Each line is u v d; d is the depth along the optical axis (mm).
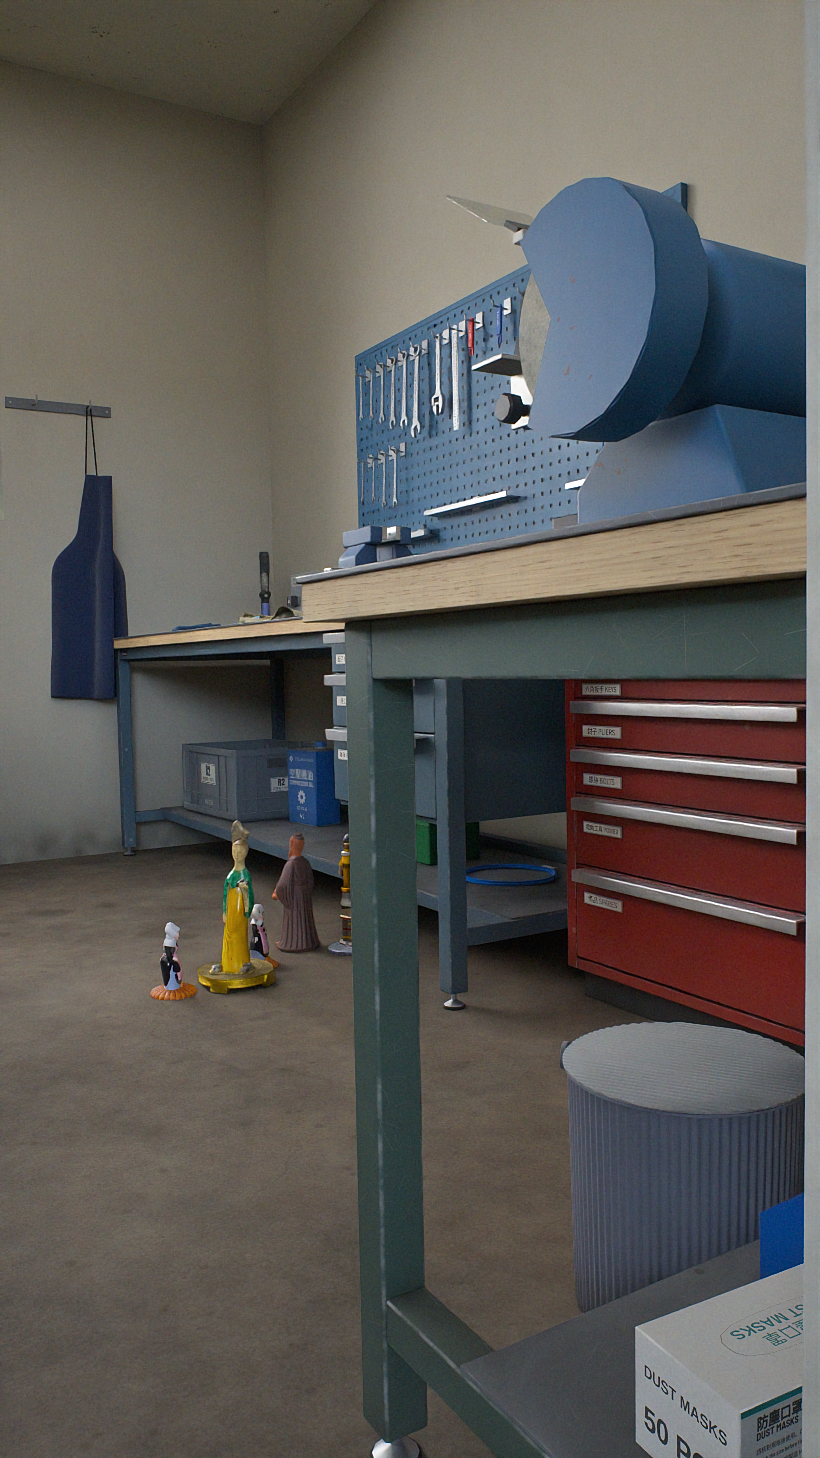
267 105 4340
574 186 737
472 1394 821
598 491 862
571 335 747
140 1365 1114
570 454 2896
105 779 4279
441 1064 1947
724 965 1939
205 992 2411
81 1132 1686
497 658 749
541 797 2400
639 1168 1097
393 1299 934
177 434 4374
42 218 4067
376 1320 946
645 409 732
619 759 2101
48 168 4070
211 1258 1316
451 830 2224
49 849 4177
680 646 600
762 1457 666
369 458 3729
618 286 705
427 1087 1841
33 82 4028
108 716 4275
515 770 2359
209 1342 1150
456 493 3368
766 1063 1185
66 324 4129
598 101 2764
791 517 499
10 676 4076
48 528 4126
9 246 4010
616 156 2718
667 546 567
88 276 4164
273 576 4617
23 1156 1605
